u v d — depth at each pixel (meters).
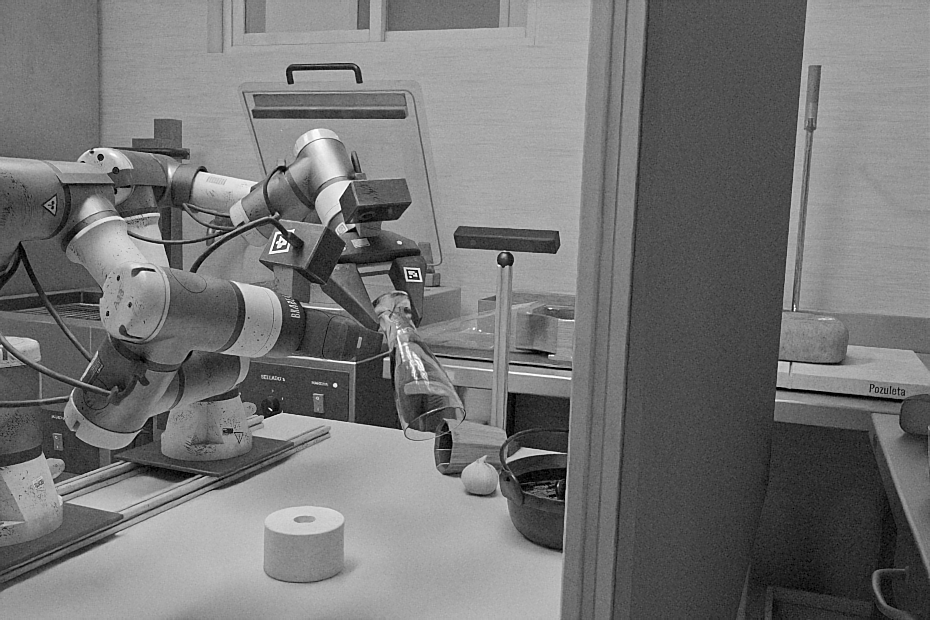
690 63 0.348
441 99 2.354
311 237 0.800
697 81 0.368
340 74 2.448
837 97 2.025
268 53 2.518
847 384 1.475
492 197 2.334
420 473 1.308
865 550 2.107
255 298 0.759
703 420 0.485
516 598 0.907
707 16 0.380
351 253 0.994
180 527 1.065
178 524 1.075
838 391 1.480
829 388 1.485
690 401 0.429
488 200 2.339
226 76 2.574
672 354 0.365
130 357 0.703
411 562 0.987
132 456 1.252
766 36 0.663
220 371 0.825
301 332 0.798
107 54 2.710
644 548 0.339
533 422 2.361
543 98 2.259
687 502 0.449
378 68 2.407
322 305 1.809
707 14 0.379
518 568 0.982
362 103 2.046
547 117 2.261
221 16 2.636
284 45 2.577
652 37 0.295
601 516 0.319
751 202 0.658
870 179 2.019
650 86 0.297
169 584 0.911
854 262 2.049
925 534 0.854
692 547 0.485
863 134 2.014
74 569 0.938
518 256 2.327
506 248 1.392
